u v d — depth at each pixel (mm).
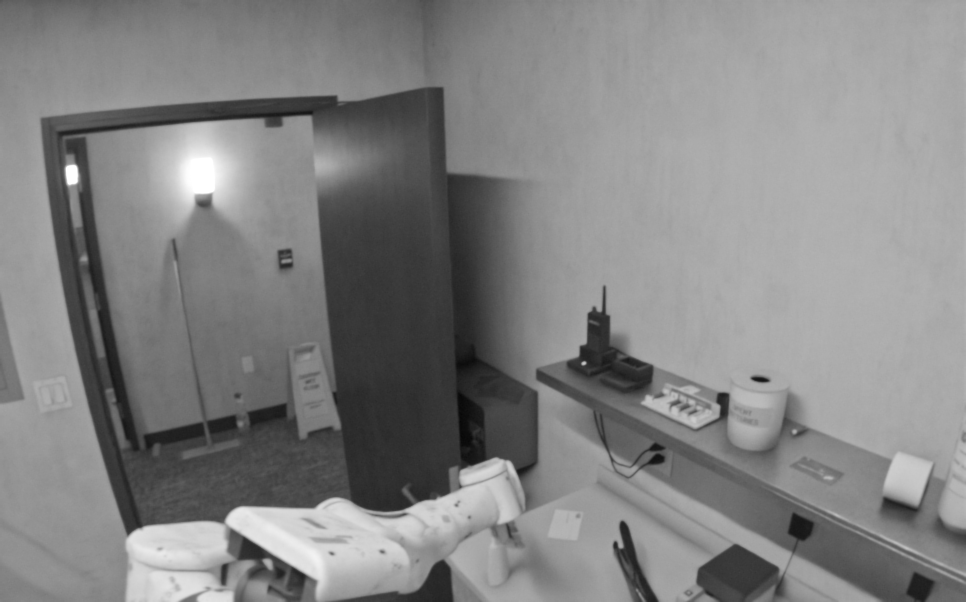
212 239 3698
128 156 3302
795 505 888
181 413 3785
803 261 1070
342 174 1814
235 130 3634
